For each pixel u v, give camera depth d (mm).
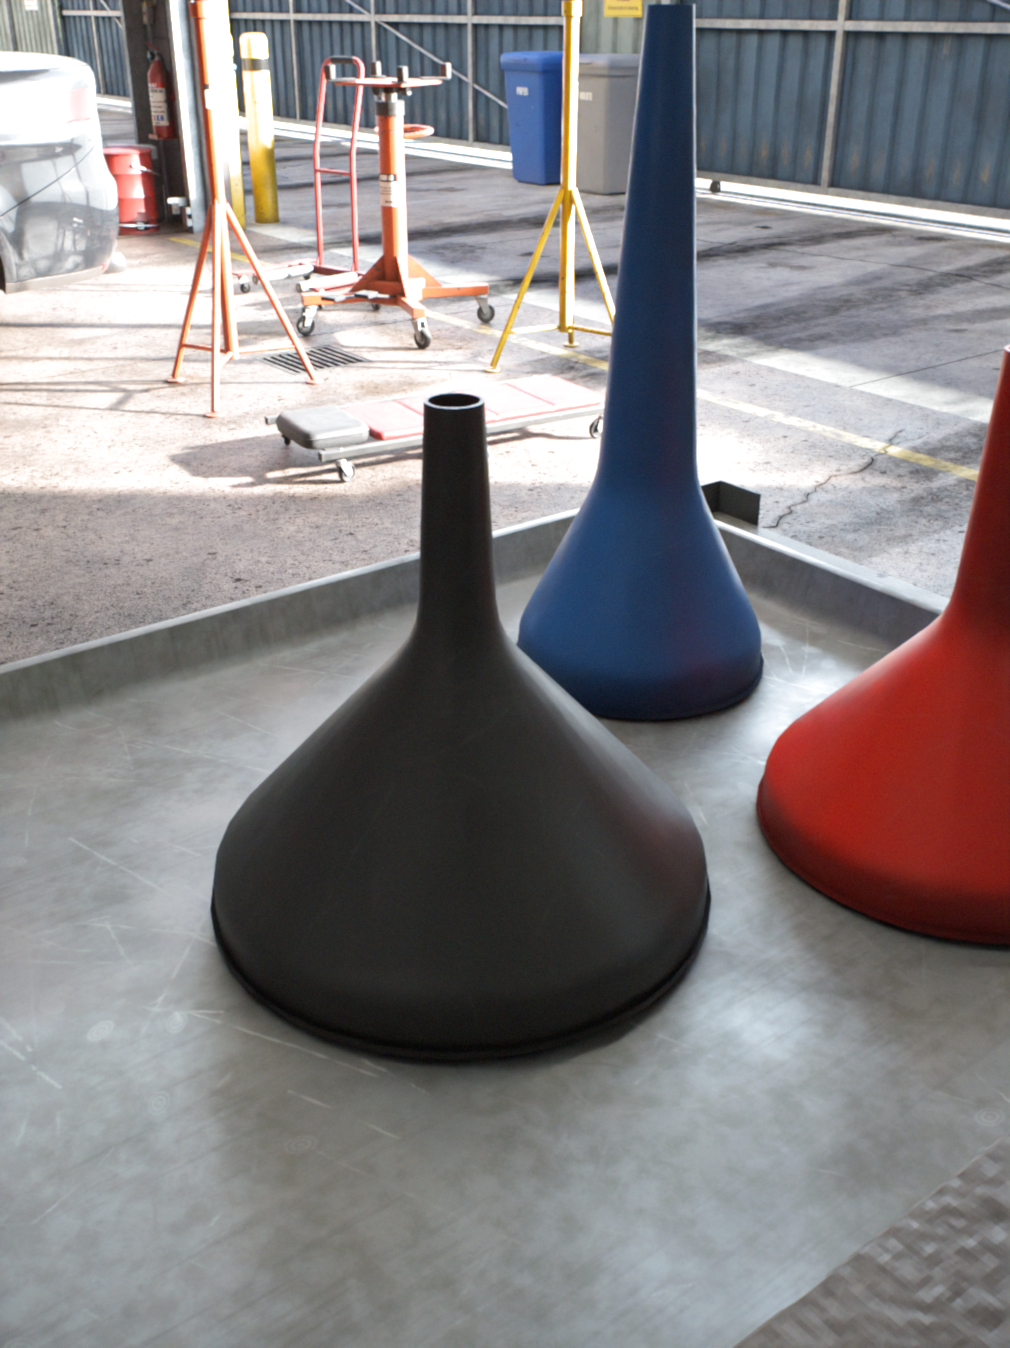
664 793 487
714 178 9223
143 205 7666
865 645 681
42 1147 385
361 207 8715
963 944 467
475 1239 356
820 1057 417
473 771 426
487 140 11169
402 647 450
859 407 4433
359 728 444
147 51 7558
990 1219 205
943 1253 200
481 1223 361
